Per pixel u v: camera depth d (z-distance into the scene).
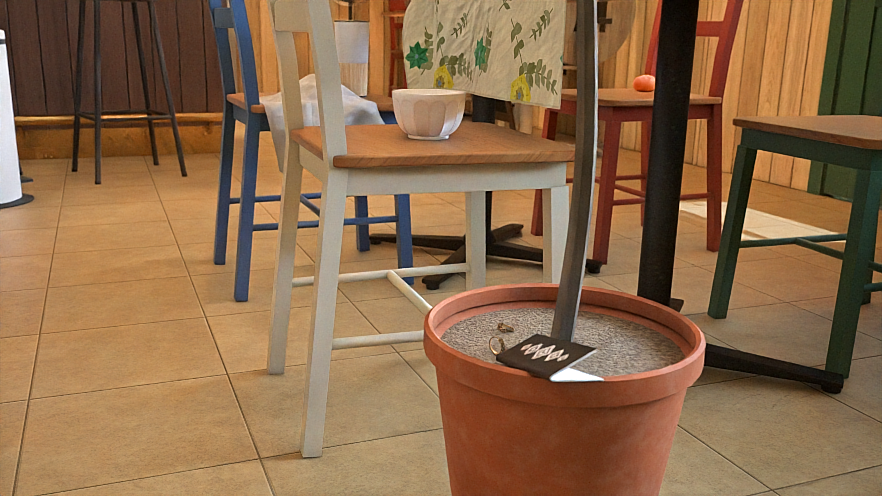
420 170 1.220
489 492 0.913
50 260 2.271
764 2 3.621
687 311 1.958
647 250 1.588
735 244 1.863
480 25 1.444
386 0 6.613
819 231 2.786
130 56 3.942
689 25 1.472
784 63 3.543
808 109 3.442
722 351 1.597
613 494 0.885
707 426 1.386
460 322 1.050
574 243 0.930
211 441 1.304
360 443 1.307
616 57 4.679
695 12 1.473
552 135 2.565
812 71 3.407
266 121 1.903
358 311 1.913
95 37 3.274
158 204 2.998
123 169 3.697
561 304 0.954
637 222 2.865
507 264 2.320
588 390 0.817
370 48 6.659
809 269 2.330
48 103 3.863
